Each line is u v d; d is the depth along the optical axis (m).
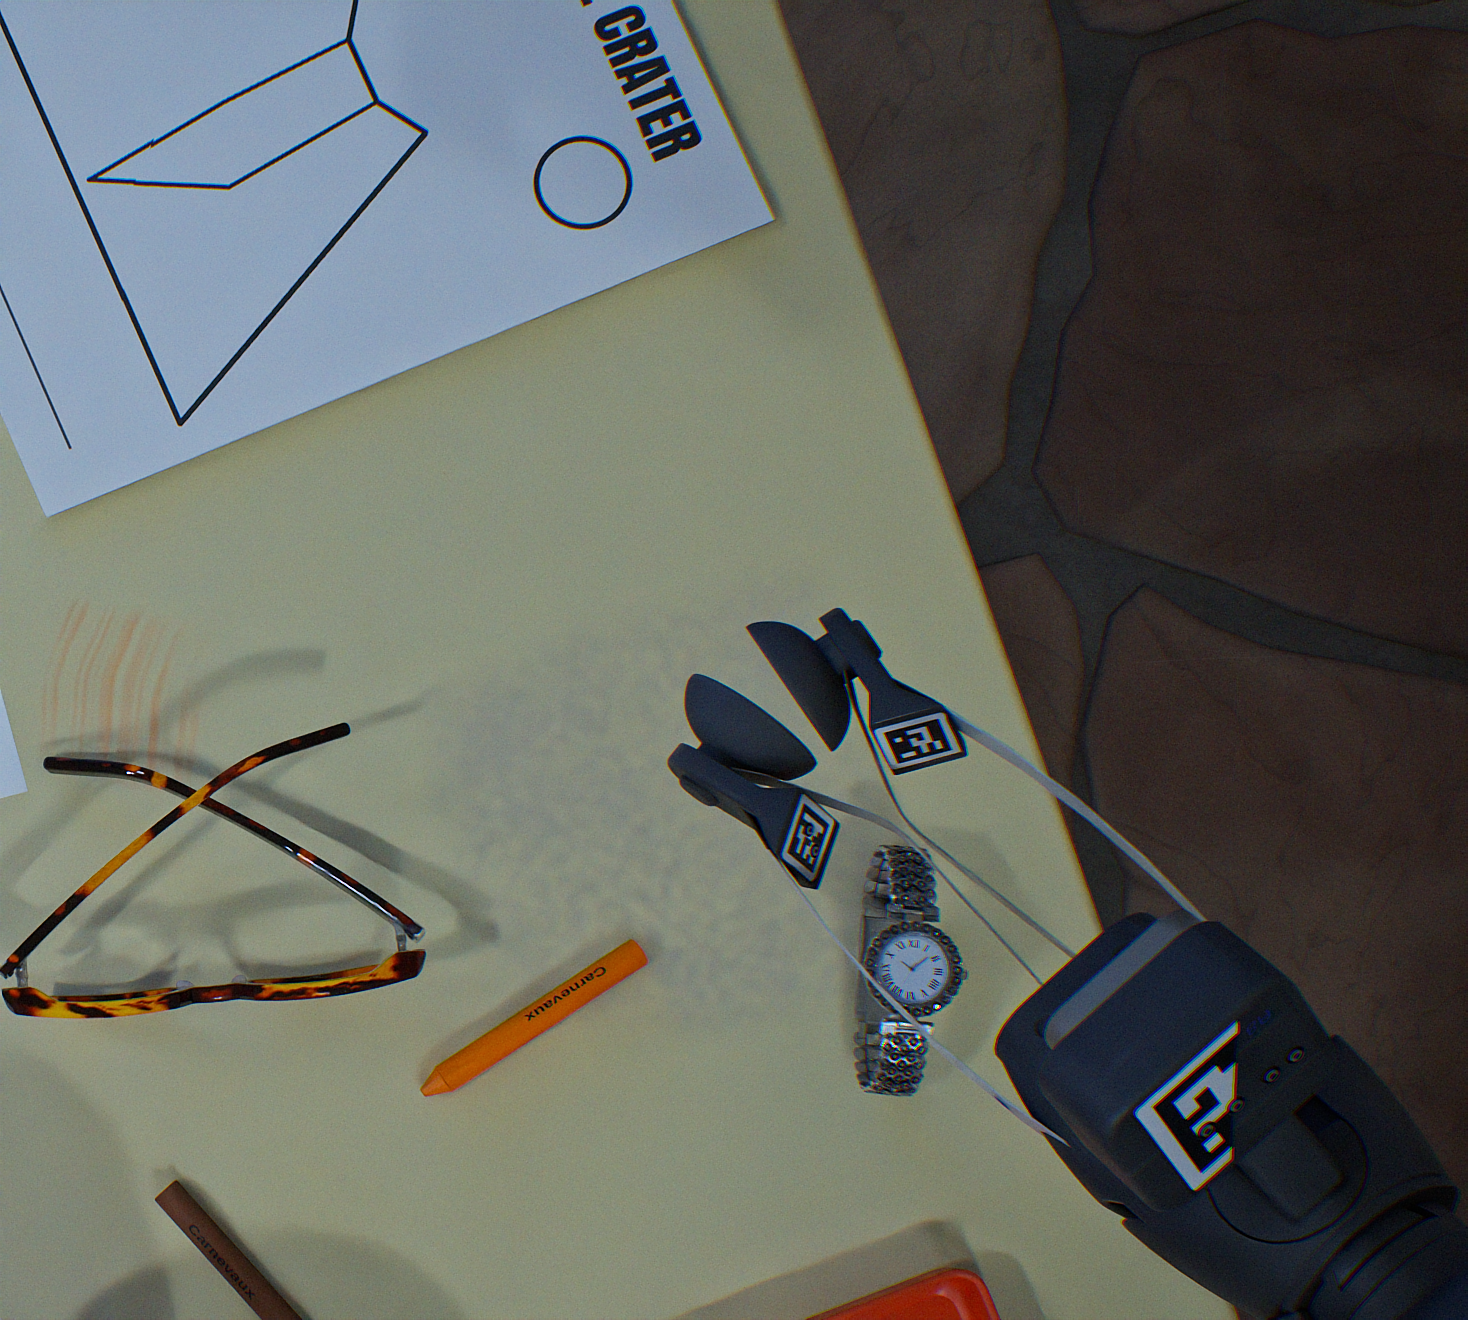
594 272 1.196
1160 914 1.731
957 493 1.761
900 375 1.196
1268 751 1.742
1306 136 1.786
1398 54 1.792
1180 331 1.772
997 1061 1.164
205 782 1.177
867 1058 1.159
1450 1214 0.749
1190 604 1.756
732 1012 1.166
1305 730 1.744
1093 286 1.776
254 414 1.190
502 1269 1.155
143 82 1.206
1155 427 1.765
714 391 1.195
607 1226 1.157
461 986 1.168
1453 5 1.798
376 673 1.182
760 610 1.185
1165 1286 1.154
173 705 1.181
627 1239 1.156
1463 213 1.780
